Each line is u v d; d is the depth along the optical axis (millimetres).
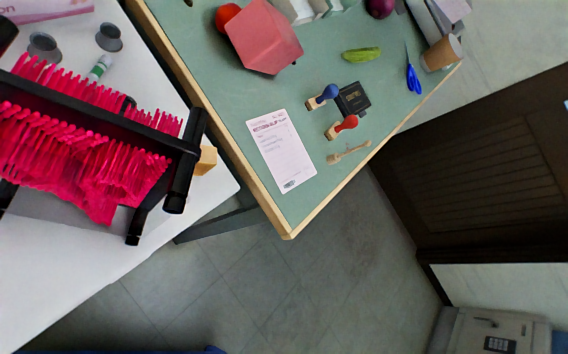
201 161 363
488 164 1531
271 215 500
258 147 501
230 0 554
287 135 549
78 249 318
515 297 1742
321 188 567
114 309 966
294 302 1385
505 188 1536
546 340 1537
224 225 729
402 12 937
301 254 1484
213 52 498
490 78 1286
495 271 1741
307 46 660
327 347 1429
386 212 2012
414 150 1743
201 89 466
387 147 1787
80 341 895
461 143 1562
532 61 1171
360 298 1649
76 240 319
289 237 498
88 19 389
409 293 1927
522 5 1110
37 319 285
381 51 871
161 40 448
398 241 2007
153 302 1039
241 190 603
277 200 496
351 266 1674
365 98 715
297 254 1469
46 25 357
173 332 1051
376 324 1671
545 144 1322
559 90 1202
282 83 579
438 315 2058
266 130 521
